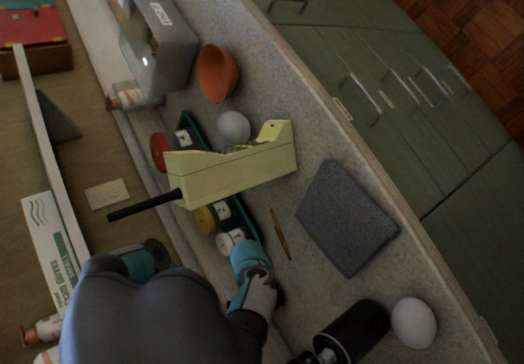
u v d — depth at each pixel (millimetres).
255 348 145
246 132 624
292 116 553
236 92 657
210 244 874
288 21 643
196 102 800
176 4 736
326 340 461
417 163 570
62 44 919
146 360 116
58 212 566
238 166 504
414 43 904
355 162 478
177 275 138
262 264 210
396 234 442
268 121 579
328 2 789
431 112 704
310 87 503
